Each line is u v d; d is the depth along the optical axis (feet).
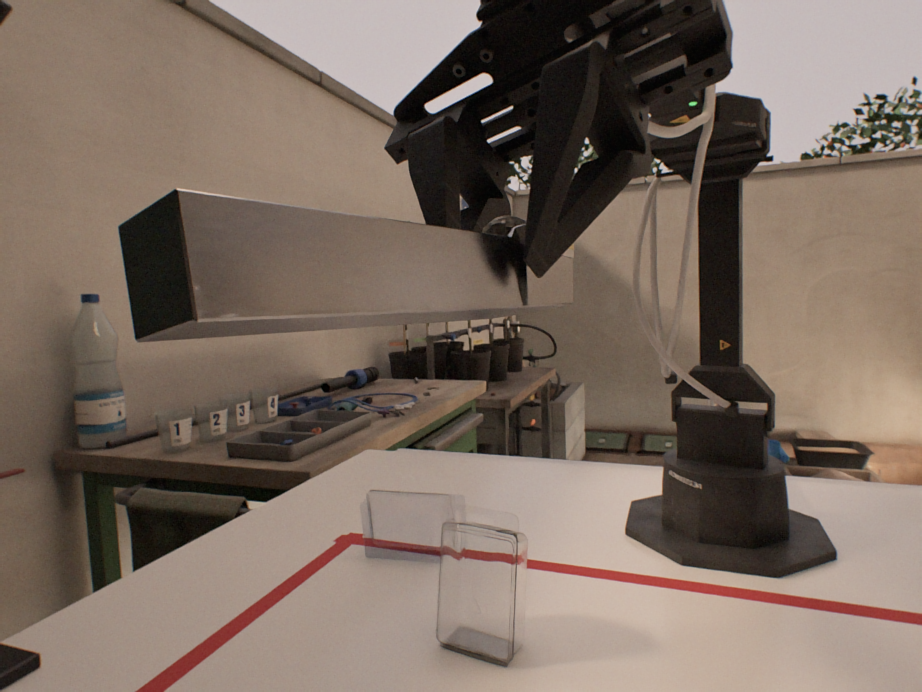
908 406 12.878
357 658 1.478
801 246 13.269
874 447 12.864
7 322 3.670
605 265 14.781
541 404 9.982
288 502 2.627
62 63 4.012
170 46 4.870
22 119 3.764
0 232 3.636
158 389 4.733
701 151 1.611
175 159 4.907
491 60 0.822
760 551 1.920
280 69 6.235
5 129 3.669
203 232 0.356
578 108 0.620
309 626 1.630
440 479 2.870
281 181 6.237
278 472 3.263
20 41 3.759
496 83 0.806
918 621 1.560
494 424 11.113
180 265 0.349
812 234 13.174
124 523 4.441
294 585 1.863
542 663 1.432
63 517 4.001
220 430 3.982
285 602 1.764
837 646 1.464
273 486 3.285
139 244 0.378
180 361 4.945
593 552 2.019
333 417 4.404
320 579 1.898
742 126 1.635
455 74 0.853
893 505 2.352
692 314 14.192
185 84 5.015
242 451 3.507
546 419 9.978
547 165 0.629
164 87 4.808
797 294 13.389
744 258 13.687
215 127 5.339
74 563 4.075
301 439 3.739
